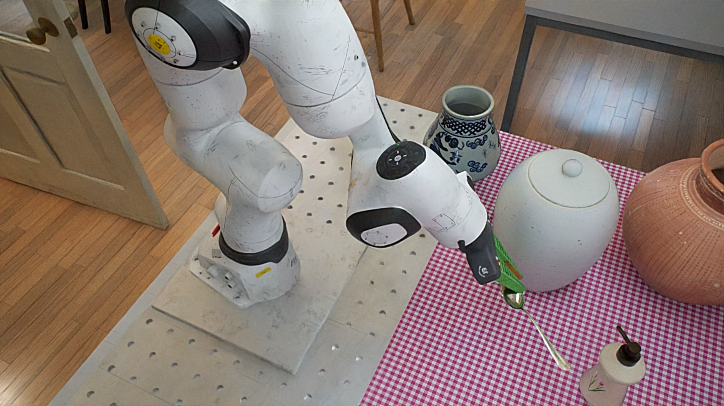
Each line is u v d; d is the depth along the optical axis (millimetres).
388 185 750
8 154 2276
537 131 2620
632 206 1024
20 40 1720
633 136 2589
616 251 1172
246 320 1063
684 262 935
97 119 1843
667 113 2685
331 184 1317
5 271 2163
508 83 2850
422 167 739
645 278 1052
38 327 2009
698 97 2755
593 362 1018
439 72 2917
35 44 1706
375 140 838
